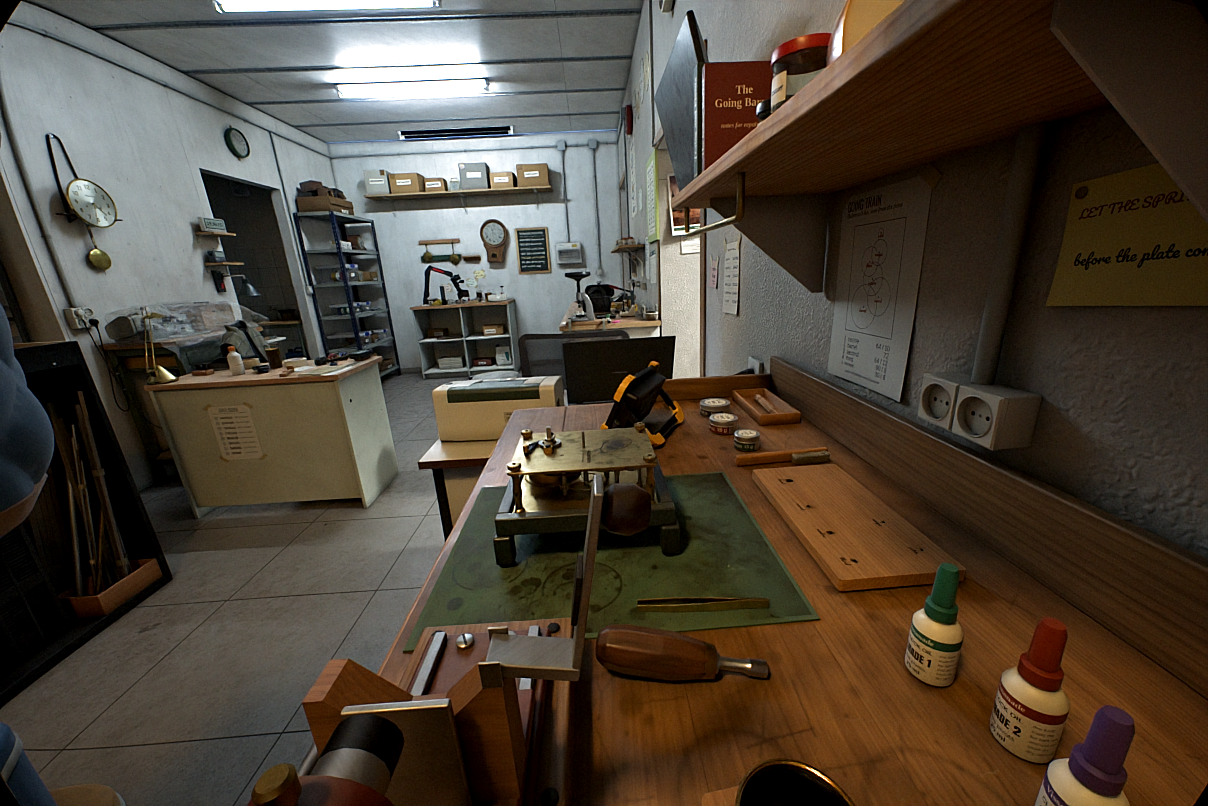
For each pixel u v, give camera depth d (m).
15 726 1.327
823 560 0.457
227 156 3.766
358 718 0.158
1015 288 0.462
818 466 0.661
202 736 1.281
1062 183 0.411
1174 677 0.329
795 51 0.515
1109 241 0.376
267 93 3.834
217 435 2.381
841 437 0.770
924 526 0.529
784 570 0.465
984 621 0.388
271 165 4.287
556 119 4.875
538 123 4.976
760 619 0.403
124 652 1.596
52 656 1.545
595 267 5.790
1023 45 0.252
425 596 0.457
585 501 0.516
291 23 2.833
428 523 2.342
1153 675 0.332
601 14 2.892
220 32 2.900
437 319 5.869
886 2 0.389
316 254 4.914
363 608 1.751
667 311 2.880
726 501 0.608
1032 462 0.455
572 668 0.194
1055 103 0.358
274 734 1.274
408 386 5.330
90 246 2.695
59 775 1.188
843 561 0.451
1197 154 0.224
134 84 3.027
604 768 0.290
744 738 0.304
